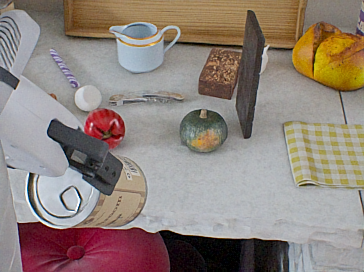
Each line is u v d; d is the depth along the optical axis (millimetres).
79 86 1052
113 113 893
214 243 1456
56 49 1150
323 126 957
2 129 420
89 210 529
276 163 899
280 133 955
